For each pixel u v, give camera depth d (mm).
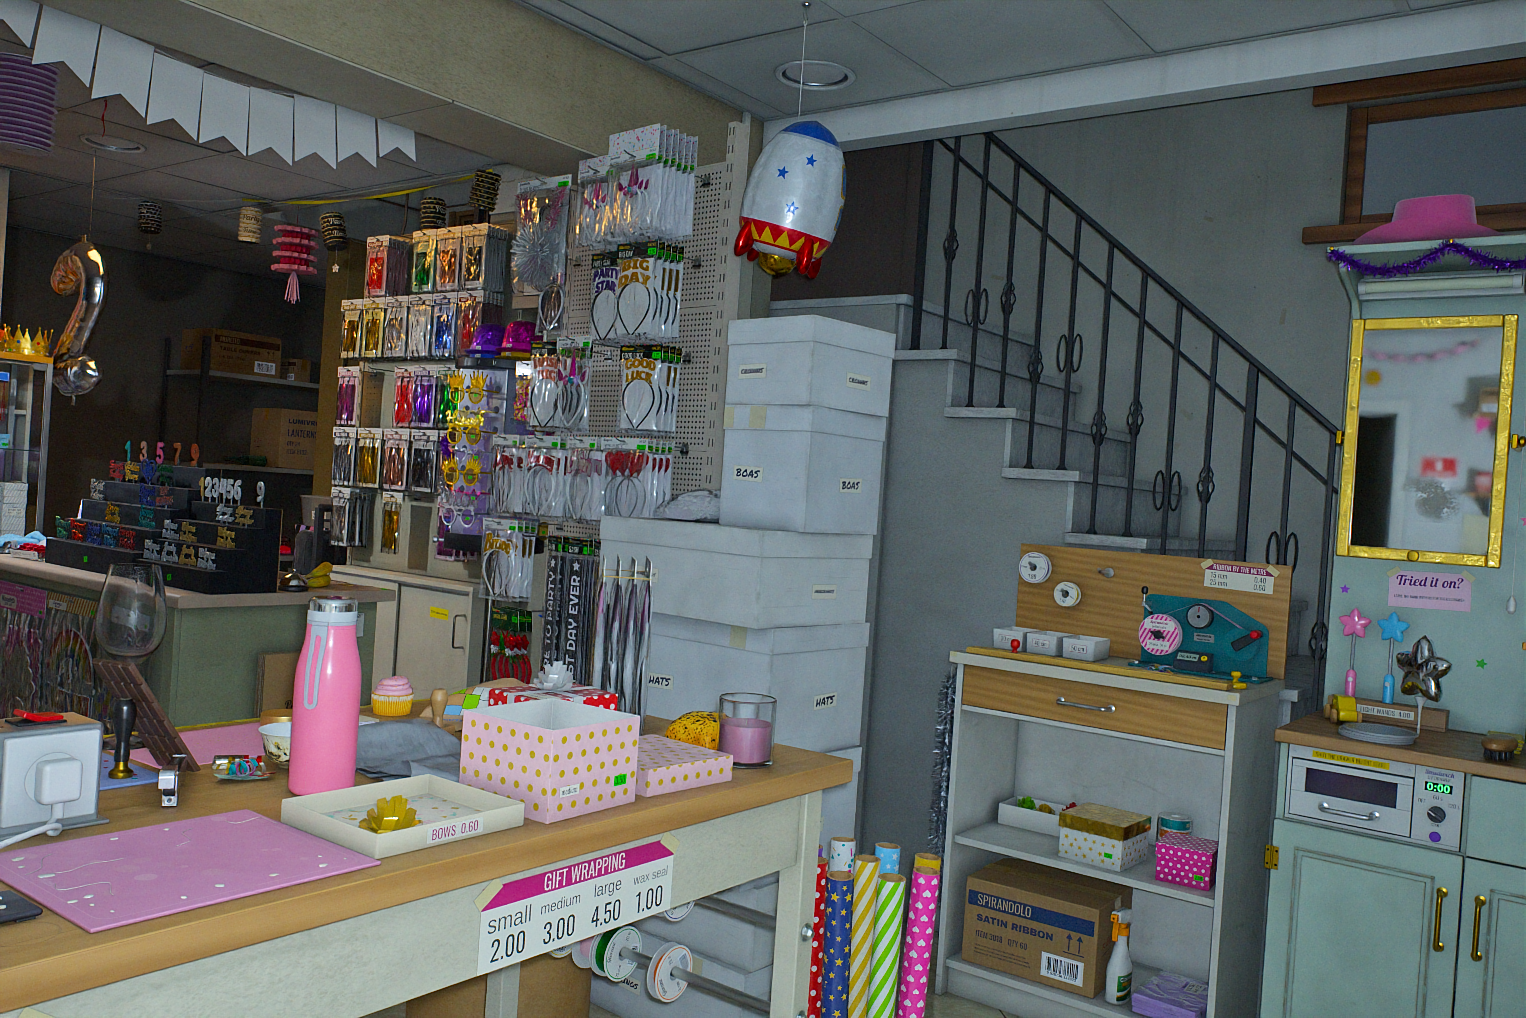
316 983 1098
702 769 1514
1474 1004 2395
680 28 3234
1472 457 2691
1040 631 3296
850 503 2837
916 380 3732
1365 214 3931
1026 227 4552
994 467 3564
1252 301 4050
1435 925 2408
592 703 1654
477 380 3987
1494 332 2674
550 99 3235
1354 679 2866
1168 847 2870
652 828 1394
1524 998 2343
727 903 1796
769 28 3190
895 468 3766
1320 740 2572
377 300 4863
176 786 1261
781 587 2686
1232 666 3008
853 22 3104
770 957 2712
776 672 2682
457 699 1842
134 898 994
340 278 6439
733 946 2695
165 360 7489
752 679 2696
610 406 3639
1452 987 2418
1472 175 3752
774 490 2757
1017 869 3251
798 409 2719
